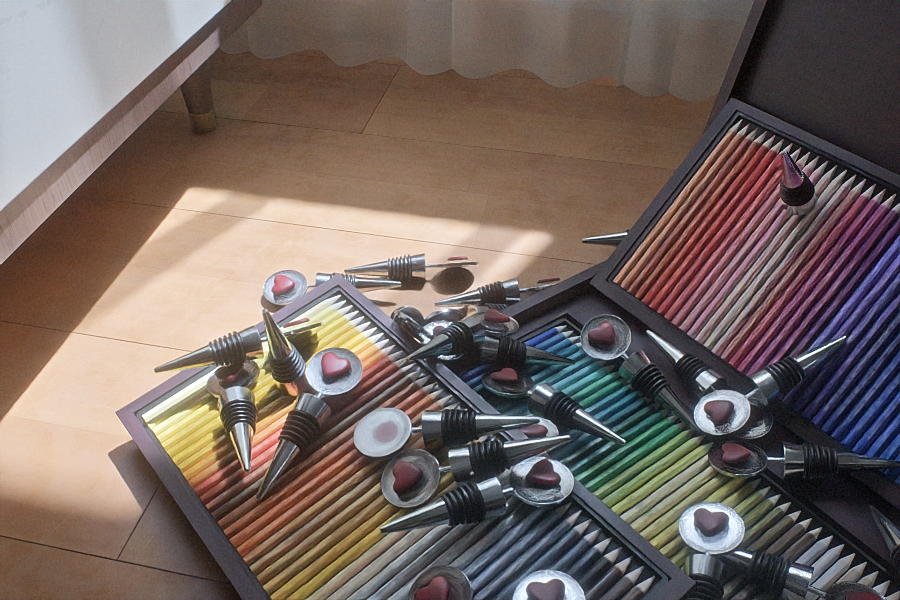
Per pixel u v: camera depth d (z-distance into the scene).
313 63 1.110
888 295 0.581
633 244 0.703
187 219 0.827
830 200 0.624
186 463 0.551
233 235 0.807
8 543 0.540
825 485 0.562
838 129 0.641
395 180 0.887
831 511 0.545
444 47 1.007
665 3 0.907
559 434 0.593
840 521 0.539
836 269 0.605
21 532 0.547
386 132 0.967
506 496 0.510
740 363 0.627
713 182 0.680
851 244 0.605
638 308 0.680
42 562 0.530
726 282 0.653
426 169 0.905
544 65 0.999
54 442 0.606
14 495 0.569
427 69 1.014
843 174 0.626
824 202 0.627
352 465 0.536
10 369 0.663
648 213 0.703
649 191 0.877
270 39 1.035
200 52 0.791
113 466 0.590
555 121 0.993
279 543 0.505
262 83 1.062
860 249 0.601
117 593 0.514
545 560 0.475
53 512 0.559
